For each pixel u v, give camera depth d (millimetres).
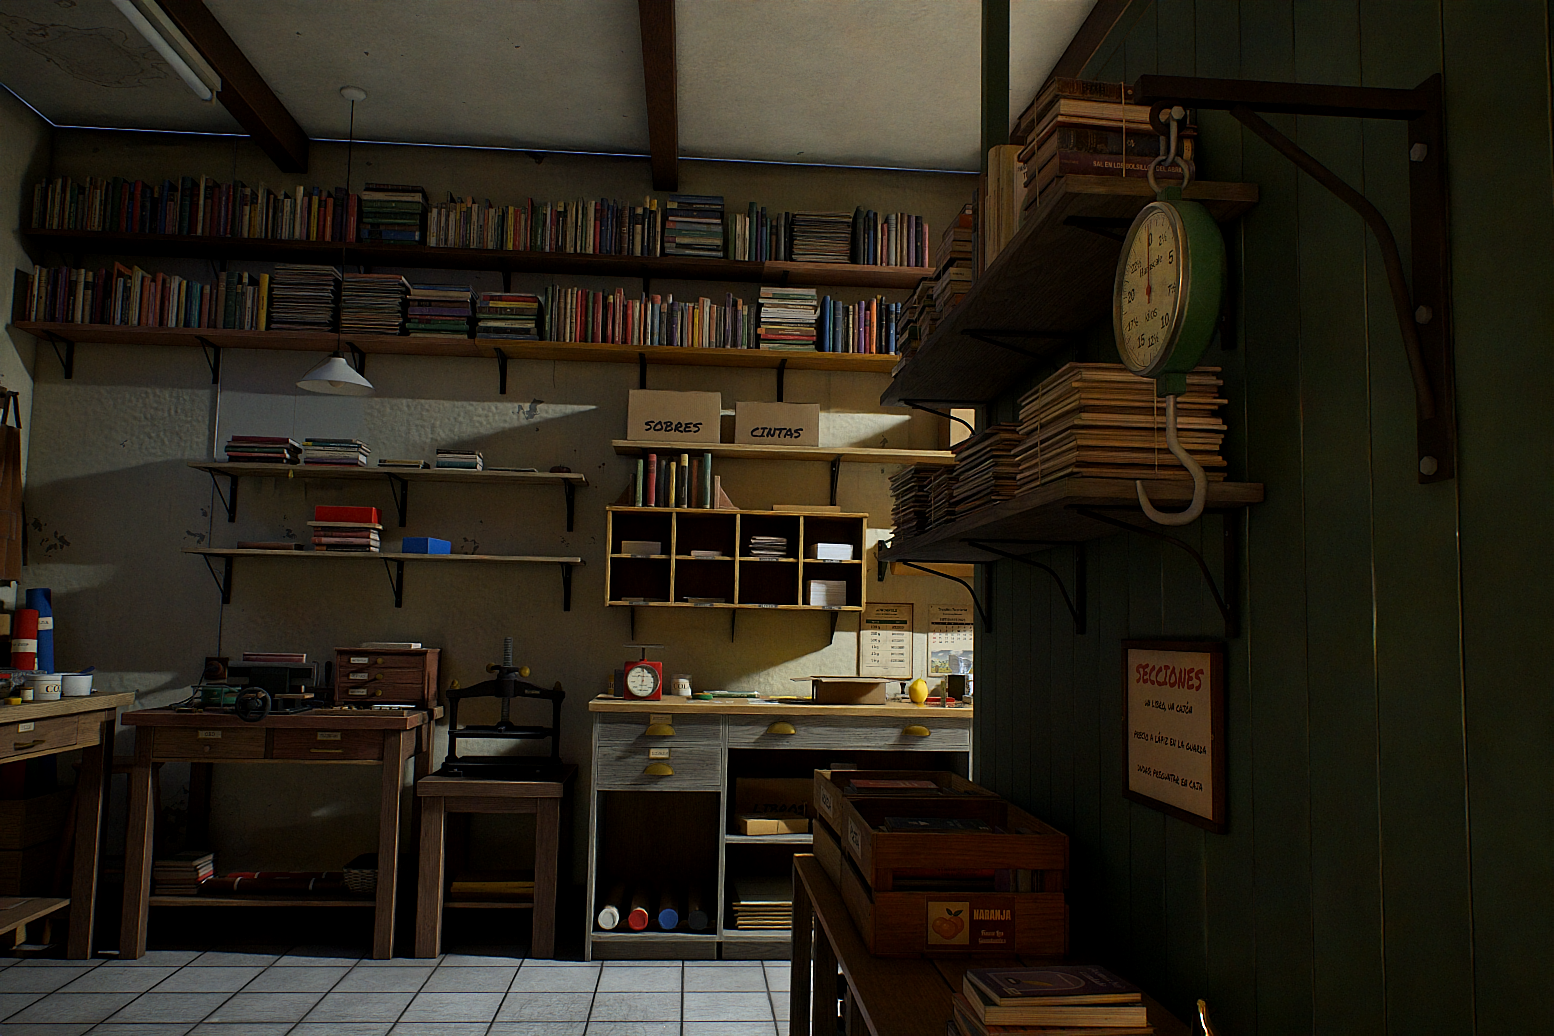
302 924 4500
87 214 4574
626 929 4174
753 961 4131
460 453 4593
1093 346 2123
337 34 4000
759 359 4760
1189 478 1515
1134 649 1857
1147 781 1790
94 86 4434
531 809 4166
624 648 4779
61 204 4569
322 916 4589
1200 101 1133
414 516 4764
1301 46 1413
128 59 4212
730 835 4209
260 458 4519
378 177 4880
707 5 3762
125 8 3376
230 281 4591
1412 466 1172
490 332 4654
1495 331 1056
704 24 3881
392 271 4849
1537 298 1004
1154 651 1777
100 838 4034
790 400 4927
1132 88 1651
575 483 4726
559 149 4930
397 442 4786
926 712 4233
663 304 4923
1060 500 1491
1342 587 1291
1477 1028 1054
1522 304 1022
